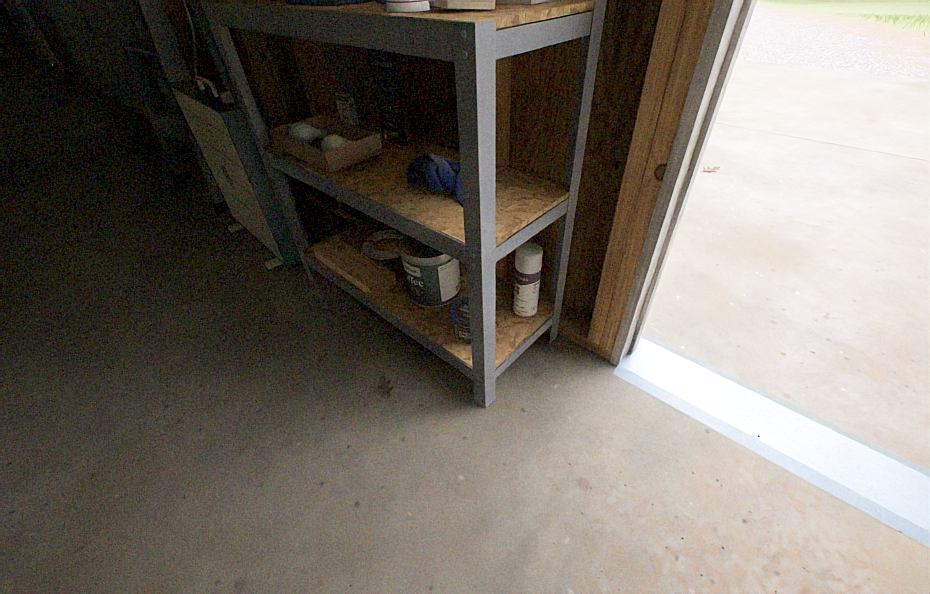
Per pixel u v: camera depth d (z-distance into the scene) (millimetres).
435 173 823
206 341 1190
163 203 1890
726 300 1265
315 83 1394
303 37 708
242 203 1453
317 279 1407
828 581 702
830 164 2018
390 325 1221
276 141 1071
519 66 916
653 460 876
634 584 706
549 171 1009
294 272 1442
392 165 981
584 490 832
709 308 1239
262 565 744
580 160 812
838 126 2430
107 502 840
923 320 1176
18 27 4956
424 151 1046
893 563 720
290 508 820
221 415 994
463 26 479
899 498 795
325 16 640
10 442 953
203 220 1753
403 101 1218
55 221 1783
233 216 1710
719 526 773
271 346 1167
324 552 758
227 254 1543
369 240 1334
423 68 1111
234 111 1111
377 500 828
